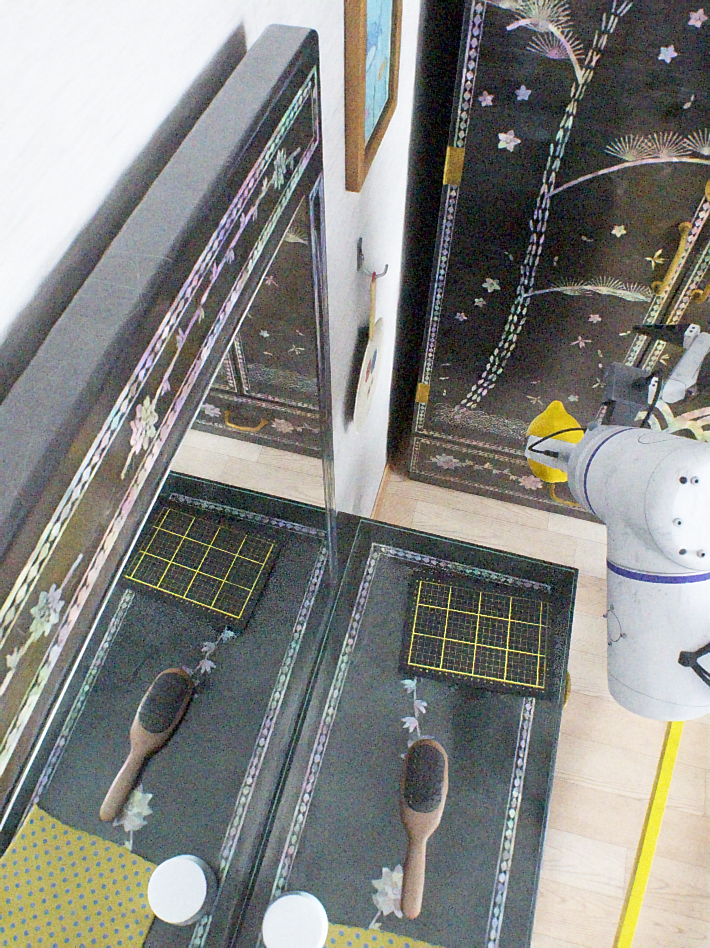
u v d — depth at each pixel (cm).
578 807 159.6
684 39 88.3
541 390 153.7
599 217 114.3
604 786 162.0
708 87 92.4
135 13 31.0
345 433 118.8
